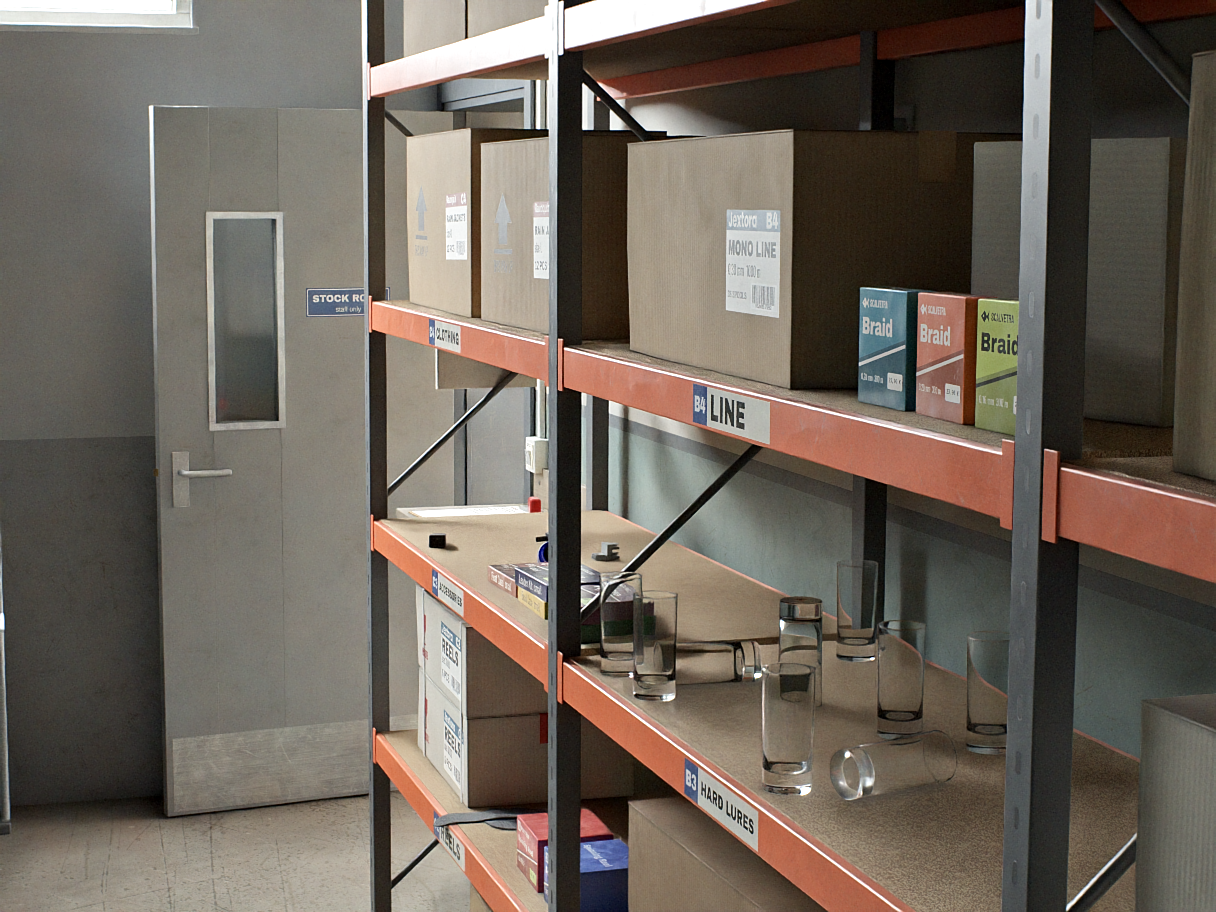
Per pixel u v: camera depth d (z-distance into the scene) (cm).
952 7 290.5
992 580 315.0
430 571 414.7
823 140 245.1
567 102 319.1
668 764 279.5
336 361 629.5
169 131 600.8
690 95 434.5
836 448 223.5
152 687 643.3
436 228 423.9
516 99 567.0
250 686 629.2
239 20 628.1
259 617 628.0
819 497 376.8
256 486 623.3
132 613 639.0
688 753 272.5
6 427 621.7
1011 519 186.6
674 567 410.2
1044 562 182.1
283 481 626.6
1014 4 285.2
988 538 315.8
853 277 248.1
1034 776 184.3
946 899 214.7
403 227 633.8
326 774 642.3
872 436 214.7
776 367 251.6
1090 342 213.7
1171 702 175.1
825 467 373.8
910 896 215.6
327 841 602.7
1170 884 172.8
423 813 428.4
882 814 244.7
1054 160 178.0
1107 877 189.9
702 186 275.3
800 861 236.6
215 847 596.1
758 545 406.0
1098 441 195.4
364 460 636.7
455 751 425.0
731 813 257.1
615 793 425.0
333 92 638.9
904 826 240.0
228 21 627.2
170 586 615.5
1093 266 212.7
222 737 627.1
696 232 278.1
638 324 305.1
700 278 277.1
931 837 235.8
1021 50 301.2
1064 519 178.1
